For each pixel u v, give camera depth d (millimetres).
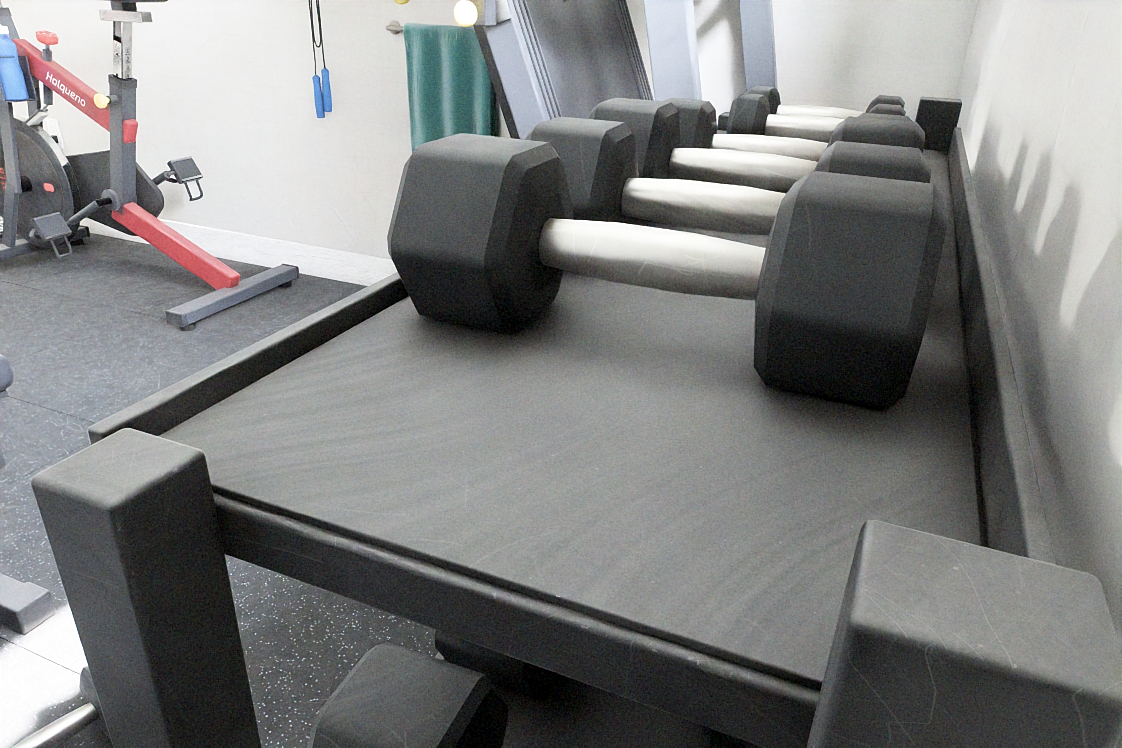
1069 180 463
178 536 277
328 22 2484
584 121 537
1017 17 924
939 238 322
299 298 2686
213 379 352
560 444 330
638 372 395
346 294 2734
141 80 2881
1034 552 226
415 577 265
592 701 632
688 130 719
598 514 287
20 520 1554
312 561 284
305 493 293
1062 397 376
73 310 2529
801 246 336
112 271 2872
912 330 321
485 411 354
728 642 232
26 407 1957
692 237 390
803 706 221
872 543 179
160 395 333
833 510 294
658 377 390
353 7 2429
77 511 258
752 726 231
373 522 278
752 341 435
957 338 448
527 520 282
